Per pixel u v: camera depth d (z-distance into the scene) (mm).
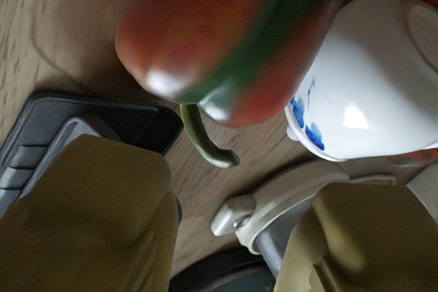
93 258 56
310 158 441
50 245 58
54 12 196
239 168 390
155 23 162
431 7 260
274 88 175
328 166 433
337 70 243
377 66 231
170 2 159
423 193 634
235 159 199
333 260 62
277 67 170
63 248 56
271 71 170
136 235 59
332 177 429
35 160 255
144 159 63
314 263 64
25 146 243
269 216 417
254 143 367
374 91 233
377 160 532
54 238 58
